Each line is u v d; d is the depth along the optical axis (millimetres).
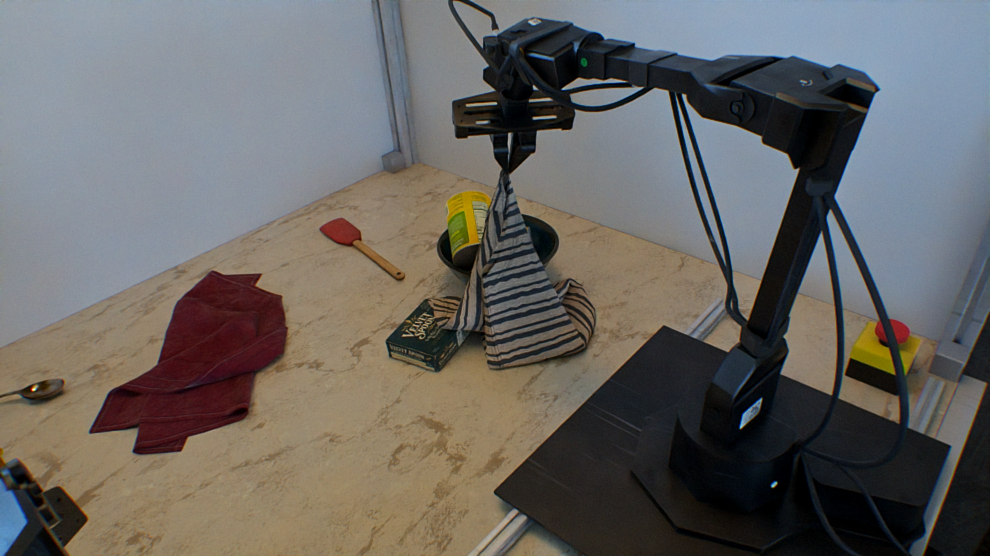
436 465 820
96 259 1125
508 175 925
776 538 675
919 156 868
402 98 1479
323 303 1116
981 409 1183
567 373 946
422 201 1407
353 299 1122
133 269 1179
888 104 864
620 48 636
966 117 813
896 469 683
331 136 1406
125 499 798
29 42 951
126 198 1129
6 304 1042
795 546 677
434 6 1312
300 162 1369
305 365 987
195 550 736
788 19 896
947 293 923
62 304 1107
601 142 1198
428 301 1034
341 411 905
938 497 750
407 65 1445
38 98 983
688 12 983
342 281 1169
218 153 1227
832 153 498
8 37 930
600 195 1256
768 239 1068
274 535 748
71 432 895
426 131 1505
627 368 910
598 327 1028
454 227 1016
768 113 496
